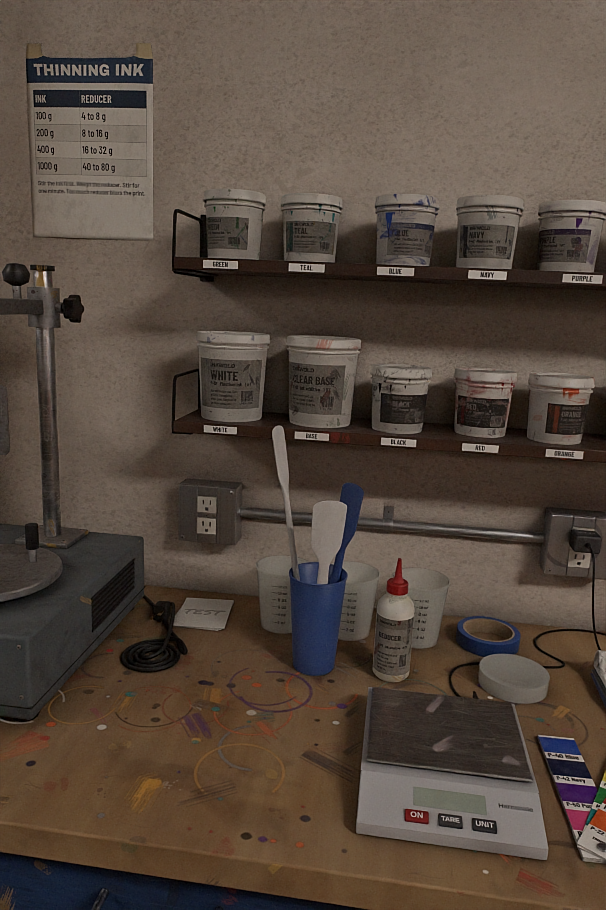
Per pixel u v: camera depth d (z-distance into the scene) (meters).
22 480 1.280
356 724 0.884
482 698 0.957
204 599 1.224
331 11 1.041
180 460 1.228
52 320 1.052
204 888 0.726
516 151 1.047
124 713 0.885
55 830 0.688
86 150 1.133
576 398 0.990
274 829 0.701
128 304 1.181
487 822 0.692
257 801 0.740
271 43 1.062
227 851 0.671
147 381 1.205
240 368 1.047
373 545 1.212
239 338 1.032
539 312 1.091
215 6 1.062
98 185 1.142
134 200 1.141
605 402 1.106
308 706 0.918
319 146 1.084
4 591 0.890
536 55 1.016
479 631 1.155
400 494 1.185
